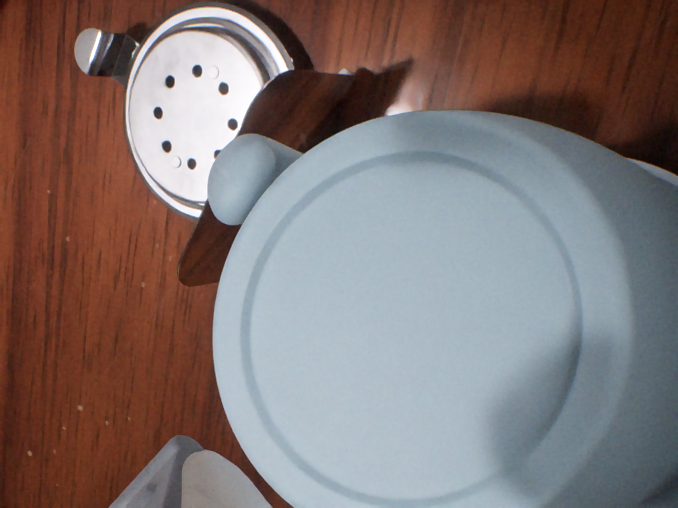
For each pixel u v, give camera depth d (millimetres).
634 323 99
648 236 106
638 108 194
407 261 113
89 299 296
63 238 294
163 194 260
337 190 118
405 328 114
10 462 343
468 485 110
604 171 109
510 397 107
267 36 228
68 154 282
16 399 330
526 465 105
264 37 228
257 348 125
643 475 117
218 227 221
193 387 284
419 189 112
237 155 158
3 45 283
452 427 111
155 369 290
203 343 276
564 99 201
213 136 239
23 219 301
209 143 240
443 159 110
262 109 201
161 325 283
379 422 116
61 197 289
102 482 319
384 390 115
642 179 120
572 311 103
